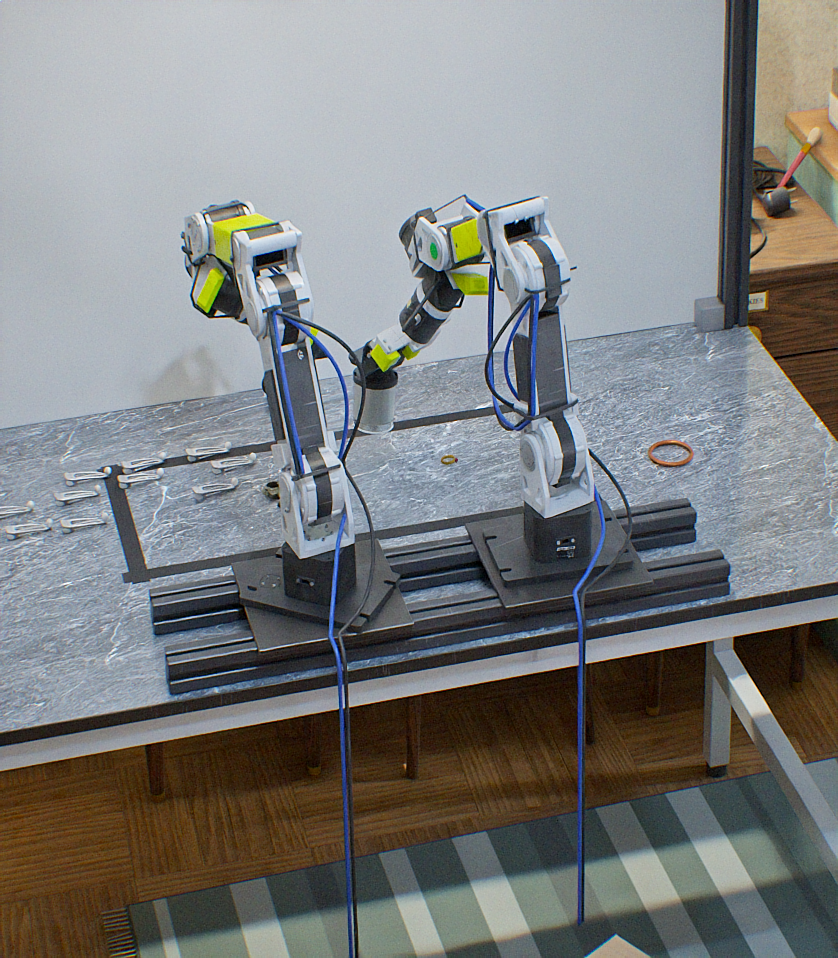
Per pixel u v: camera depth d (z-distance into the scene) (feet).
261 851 13.517
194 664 10.198
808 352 13.644
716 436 11.931
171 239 12.043
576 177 12.469
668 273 12.813
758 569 10.915
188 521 11.401
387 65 11.982
